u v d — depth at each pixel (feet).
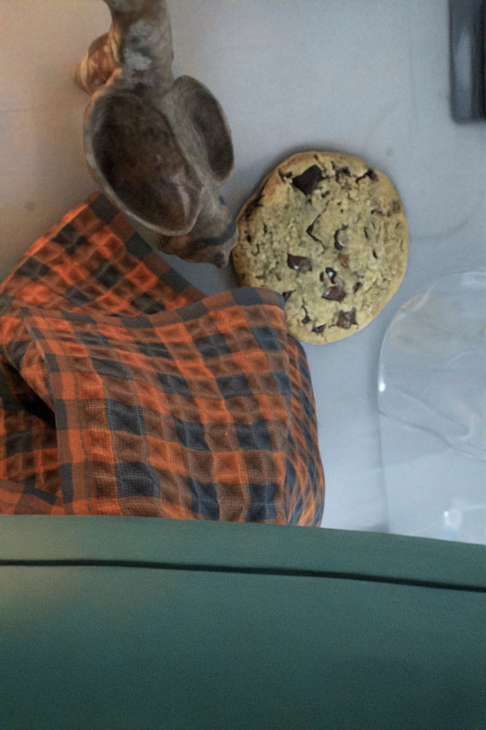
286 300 1.211
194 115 1.037
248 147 1.193
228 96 1.175
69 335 0.846
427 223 1.281
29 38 1.098
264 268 1.193
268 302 0.997
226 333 0.933
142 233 1.173
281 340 0.964
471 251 1.307
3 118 1.104
